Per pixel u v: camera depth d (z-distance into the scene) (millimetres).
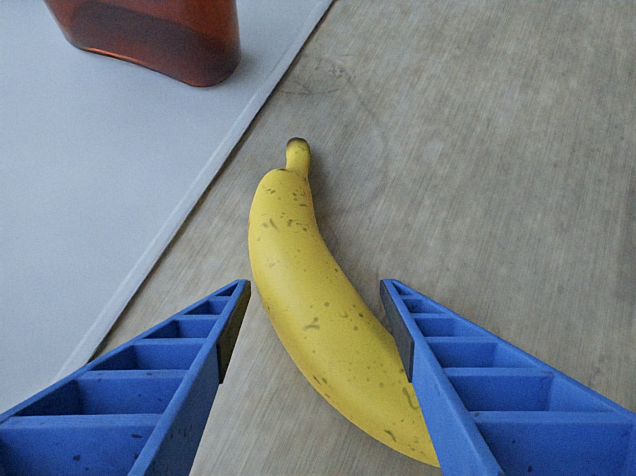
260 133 210
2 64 209
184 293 174
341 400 133
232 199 194
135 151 196
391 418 129
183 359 106
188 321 120
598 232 204
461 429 73
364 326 137
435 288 185
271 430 156
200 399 92
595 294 191
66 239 176
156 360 106
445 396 82
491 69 243
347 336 133
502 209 205
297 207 159
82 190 186
